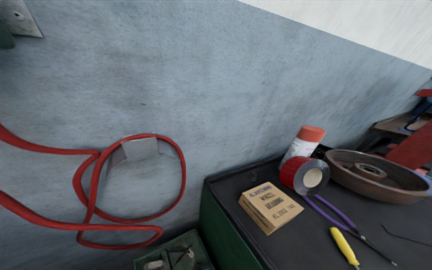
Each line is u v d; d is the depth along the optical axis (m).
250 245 0.269
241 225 0.295
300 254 0.270
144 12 0.172
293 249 0.278
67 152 0.199
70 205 0.294
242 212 0.349
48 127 0.198
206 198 0.441
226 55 0.251
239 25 0.231
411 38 0.545
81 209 0.314
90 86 0.191
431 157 0.582
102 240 0.423
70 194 0.278
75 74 0.177
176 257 0.493
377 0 0.339
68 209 0.298
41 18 0.141
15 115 0.175
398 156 0.657
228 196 0.393
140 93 0.225
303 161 0.375
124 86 0.209
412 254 0.279
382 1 0.349
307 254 0.271
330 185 0.452
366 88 0.646
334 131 0.823
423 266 0.261
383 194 0.354
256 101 0.361
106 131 0.237
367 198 0.408
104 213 0.334
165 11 0.180
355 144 1.409
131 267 0.665
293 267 0.251
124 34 0.176
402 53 0.592
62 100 0.187
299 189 0.372
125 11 0.164
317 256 0.268
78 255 0.414
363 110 0.832
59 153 0.192
